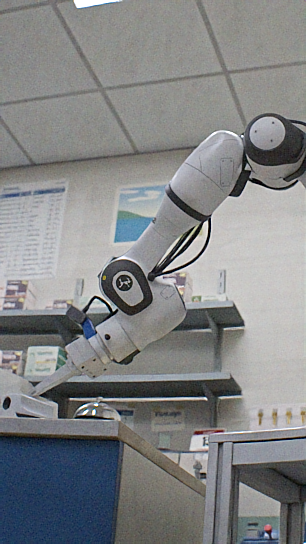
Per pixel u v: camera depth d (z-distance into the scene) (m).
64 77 3.755
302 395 3.247
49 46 3.581
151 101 3.865
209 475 1.163
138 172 4.166
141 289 1.531
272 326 3.472
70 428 1.169
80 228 4.064
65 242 4.040
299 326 3.436
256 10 3.318
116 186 4.152
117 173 4.200
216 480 1.156
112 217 4.047
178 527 1.356
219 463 1.175
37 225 4.149
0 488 1.151
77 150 4.244
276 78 3.666
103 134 4.111
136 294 1.529
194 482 1.485
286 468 1.334
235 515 1.136
